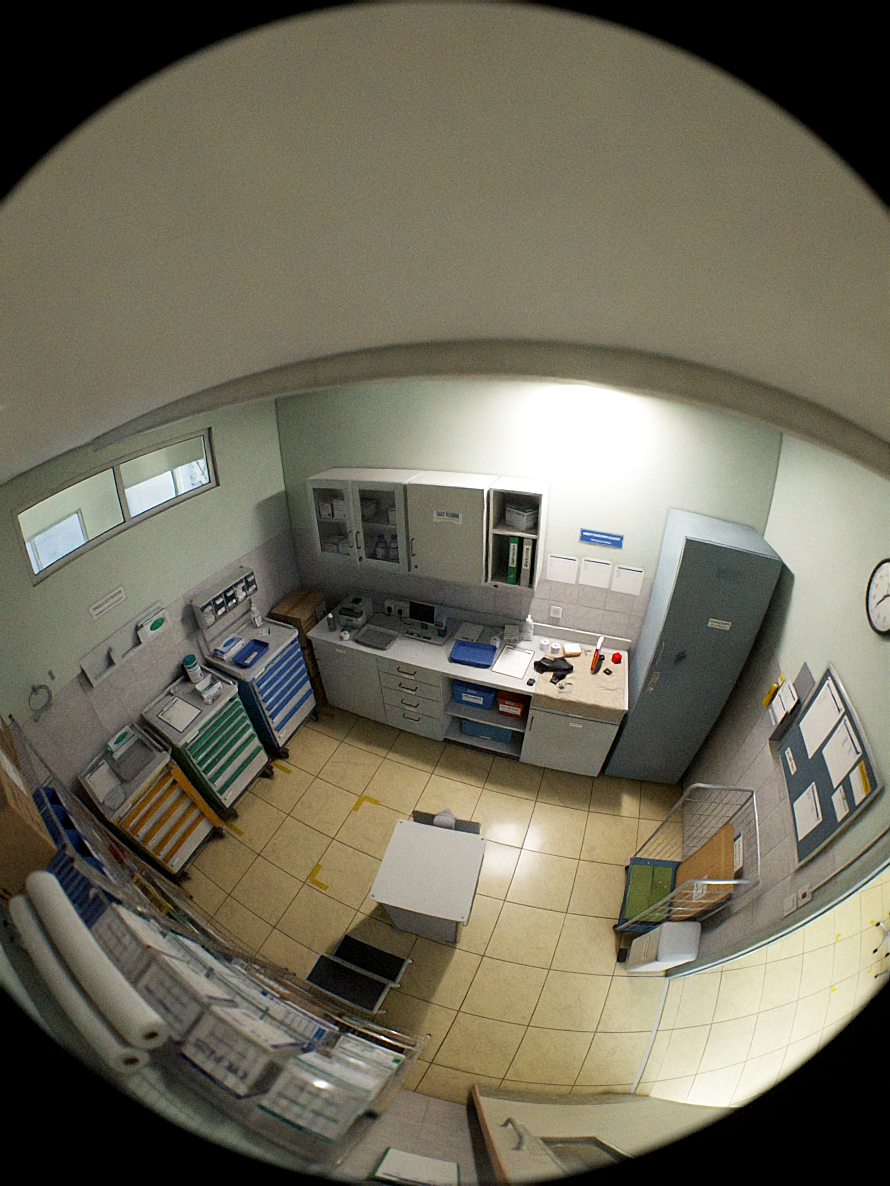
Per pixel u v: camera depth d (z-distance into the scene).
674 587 1.806
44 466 1.110
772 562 1.493
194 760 1.944
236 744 2.318
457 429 2.387
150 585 2.016
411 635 2.876
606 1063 0.696
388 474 2.537
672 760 2.321
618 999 1.110
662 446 1.939
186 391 0.717
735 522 1.929
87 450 1.366
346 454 2.768
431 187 0.084
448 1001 1.274
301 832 2.313
